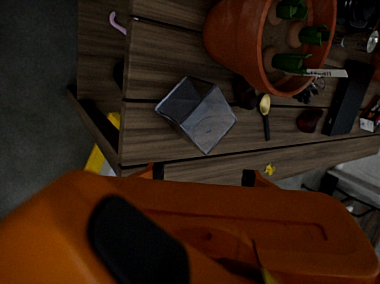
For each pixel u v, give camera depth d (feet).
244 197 0.537
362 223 9.063
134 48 1.042
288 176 2.289
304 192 0.573
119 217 0.192
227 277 0.230
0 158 3.272
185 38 1.161
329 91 2.142
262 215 0.482
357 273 0.369
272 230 0.454
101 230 0.169
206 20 1.160
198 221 0.388
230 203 0.513
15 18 2.834
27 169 3.517
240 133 1.657
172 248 0.213
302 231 0.456
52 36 3.103
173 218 0.470
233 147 1.669
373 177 9.145
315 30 0.967
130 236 0.190
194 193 0.541
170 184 0.569
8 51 2.909
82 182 0.189
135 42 1.035
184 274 0.197
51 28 3.066
